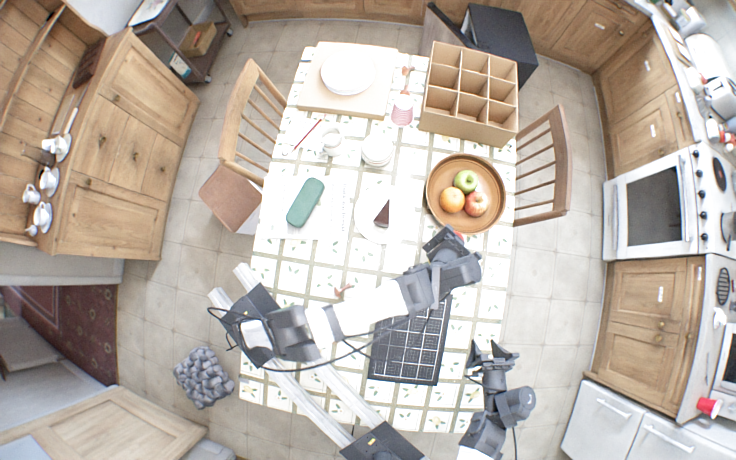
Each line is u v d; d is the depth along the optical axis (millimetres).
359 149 882
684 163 869
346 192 860
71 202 816
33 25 396
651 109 1097
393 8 1566
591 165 1658
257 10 1606
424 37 1524
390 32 1766
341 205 856
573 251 1593
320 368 777
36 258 823
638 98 1198
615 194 1435
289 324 421
